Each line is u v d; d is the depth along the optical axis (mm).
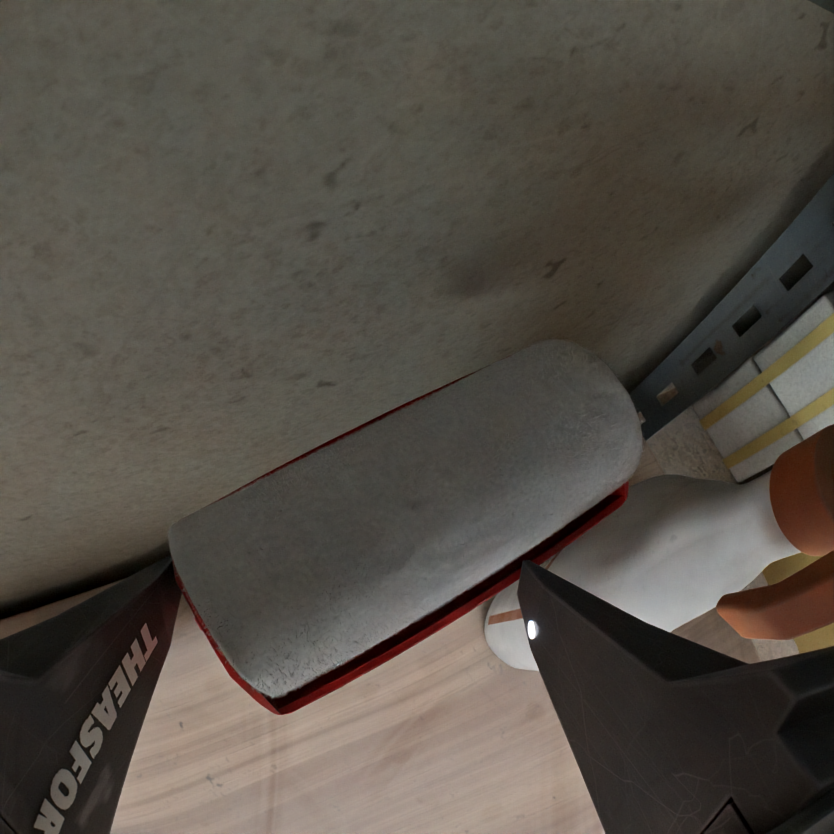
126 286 116
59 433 153
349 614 96
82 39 60
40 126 69
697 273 272
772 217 243
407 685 280
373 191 127
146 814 221
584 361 122
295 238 130
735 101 141
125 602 87
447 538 102
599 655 88
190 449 207
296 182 113
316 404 221
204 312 139
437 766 260
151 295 124
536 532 114
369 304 173
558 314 244
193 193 103
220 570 90
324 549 95
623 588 176
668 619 167
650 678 73
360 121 105
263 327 158
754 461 393
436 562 102
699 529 155
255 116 92
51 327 114
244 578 90
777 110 152
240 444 223
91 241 99
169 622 105
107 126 78
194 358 156
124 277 114
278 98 91
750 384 373
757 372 364
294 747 255
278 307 153
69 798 58
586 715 90
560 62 107
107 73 68
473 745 268
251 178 106
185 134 88
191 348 151
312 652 94
